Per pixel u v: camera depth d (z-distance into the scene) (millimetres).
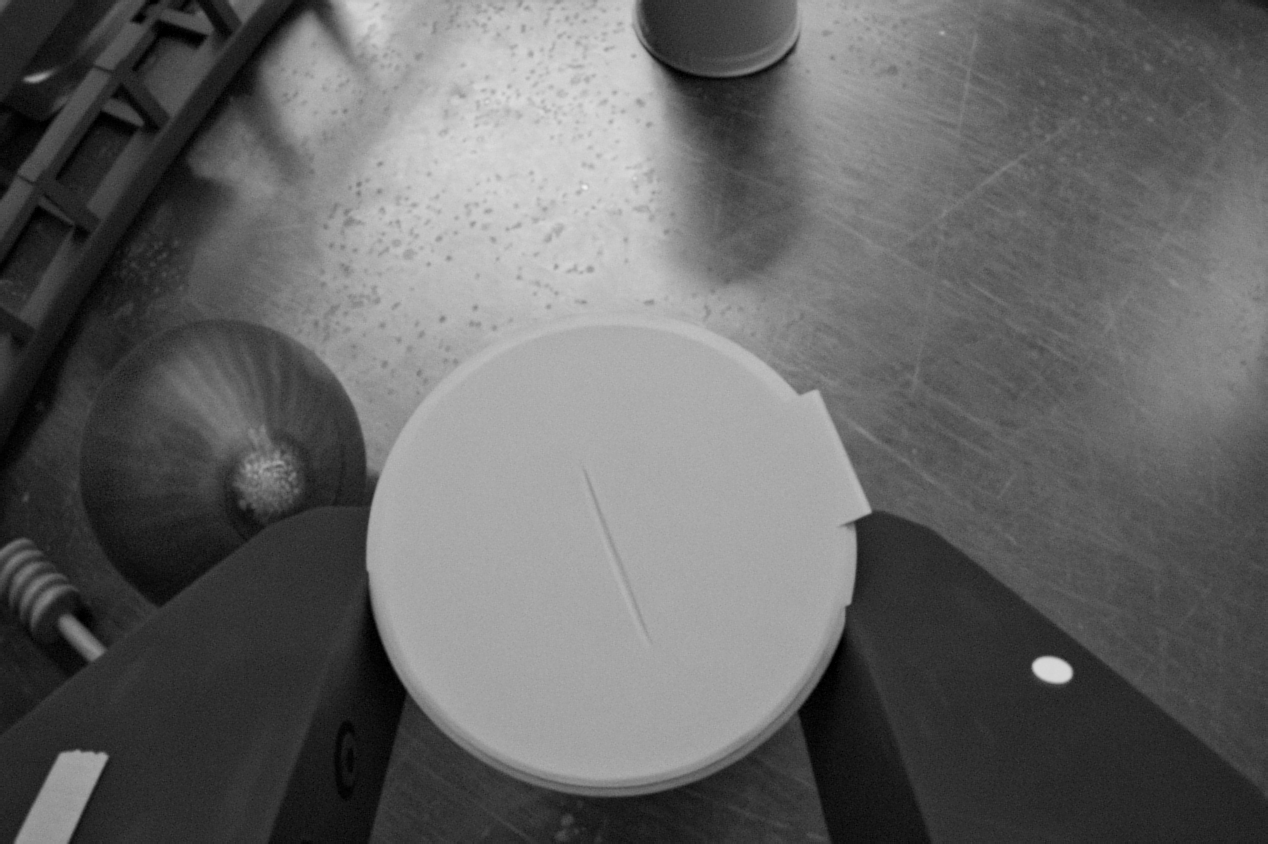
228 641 88
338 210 269
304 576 101
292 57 288
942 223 254
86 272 265
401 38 285
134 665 83
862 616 95
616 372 105
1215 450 230
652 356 105
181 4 299
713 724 94
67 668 238
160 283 269
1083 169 255
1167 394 235
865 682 88
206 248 270
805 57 272
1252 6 270
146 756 71
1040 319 244
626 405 104
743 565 98
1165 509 227
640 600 98
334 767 84
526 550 100
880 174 259
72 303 264
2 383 250
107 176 266
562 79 275
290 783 71
